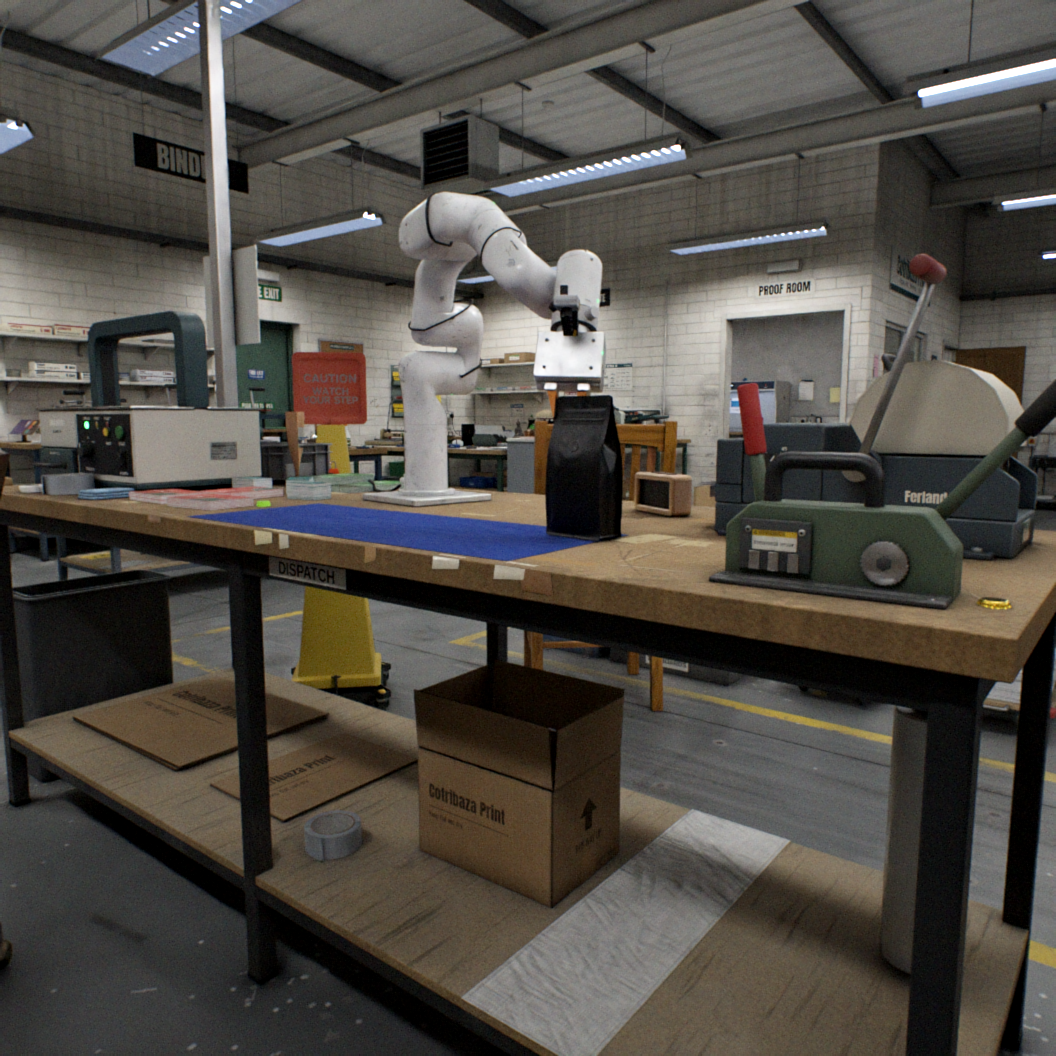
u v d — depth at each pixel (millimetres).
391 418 9677
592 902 1426
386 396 9588
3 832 2105
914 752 1186
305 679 2874
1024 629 714
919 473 1116
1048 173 8360
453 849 1539
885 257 7903
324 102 7089
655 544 1186
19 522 2026
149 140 5107
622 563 1029
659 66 6362
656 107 6990
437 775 1545
